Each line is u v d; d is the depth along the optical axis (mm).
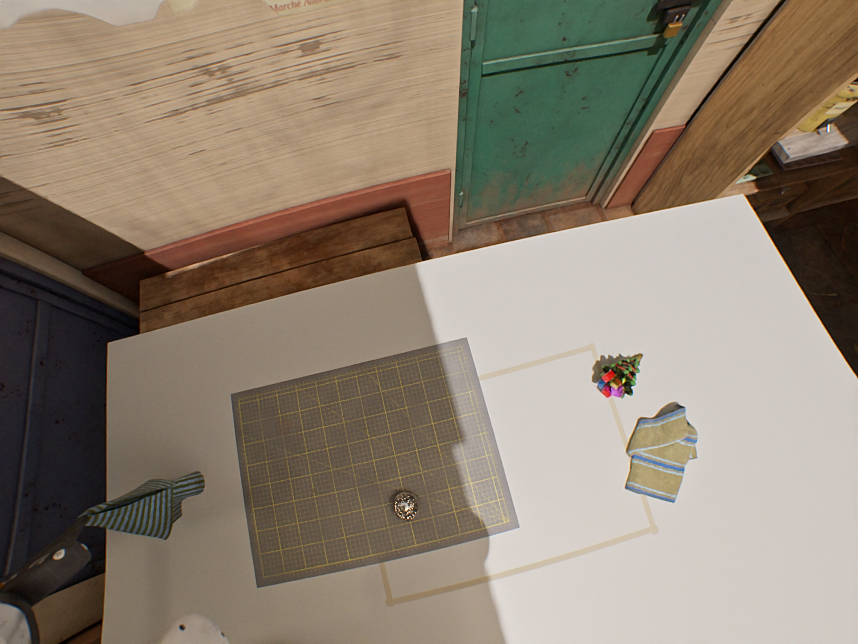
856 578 793
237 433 933
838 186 1706
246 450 920
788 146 1130
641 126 1486
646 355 961
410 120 1175
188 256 1457
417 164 1373
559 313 1004
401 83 1039
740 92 1212
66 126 878
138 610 816
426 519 862
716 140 1349
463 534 849
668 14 1041
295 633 795
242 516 875
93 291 1403
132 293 1568
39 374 1153
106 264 1367
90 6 693
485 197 1773
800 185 1687
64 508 1136
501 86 1200
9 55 738
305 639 790
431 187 1483
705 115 1364
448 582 820
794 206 1786
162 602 819
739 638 764
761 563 804
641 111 1425
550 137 1485
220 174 1162
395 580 825
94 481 1262
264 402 956
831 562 802
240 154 1115
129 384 983
